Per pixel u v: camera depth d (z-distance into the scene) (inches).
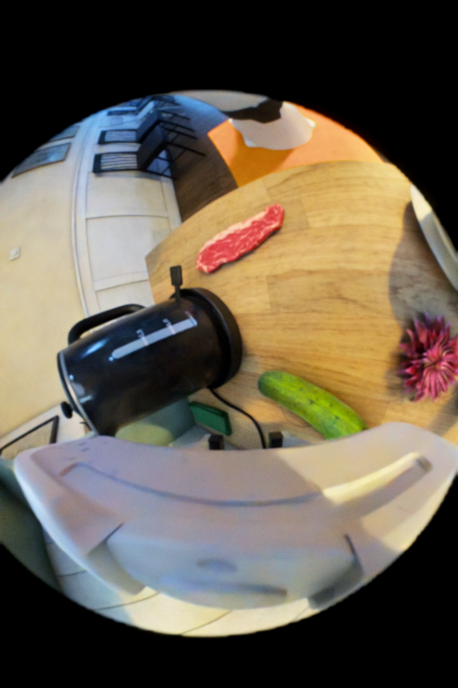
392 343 3.30
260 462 2.20
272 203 4.25
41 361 28.05
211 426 14.49
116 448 2.89
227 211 5.76
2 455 11.12
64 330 31.75
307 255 4.59
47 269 24.25
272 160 5.06
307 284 5.16
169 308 7.71
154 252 11.13
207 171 28.87
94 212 26.92
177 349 7.01
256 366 8.81
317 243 4.06
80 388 4.87
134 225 37.32
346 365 5.13
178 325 7.23
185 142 22.12
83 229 27.02
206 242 7.16
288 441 3.49
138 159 22.42
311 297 5.28
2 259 11.90
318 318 5.41
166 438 15.55
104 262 35.07
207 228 7.02
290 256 5.10
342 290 4.23
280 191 3.68
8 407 20.30
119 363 5.73
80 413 4.97
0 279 13.76
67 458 2.00
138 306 10.83
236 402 11.33
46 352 28.88
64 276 28.42
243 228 5.48
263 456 2.38
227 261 6.90
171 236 9.08
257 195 4.40
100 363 5.40
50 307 27.75
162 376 6.72
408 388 2.74
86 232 28.29
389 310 3.04
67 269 28.43
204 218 6.79
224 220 6.15
